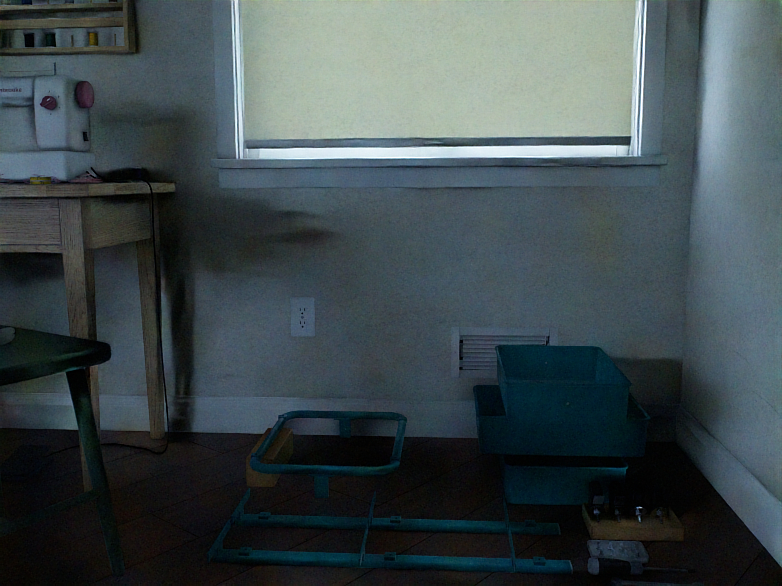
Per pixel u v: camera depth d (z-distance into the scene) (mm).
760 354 1648
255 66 2139
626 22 2047
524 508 1779
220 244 2250
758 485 1638
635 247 2158
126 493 1877
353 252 2223
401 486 1910
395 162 2141
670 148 2112
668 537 1611
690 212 2130
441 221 2190
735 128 1798
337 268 2233
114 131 2227
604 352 2051
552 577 1472
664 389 2209
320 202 2209
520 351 2140
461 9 2075
